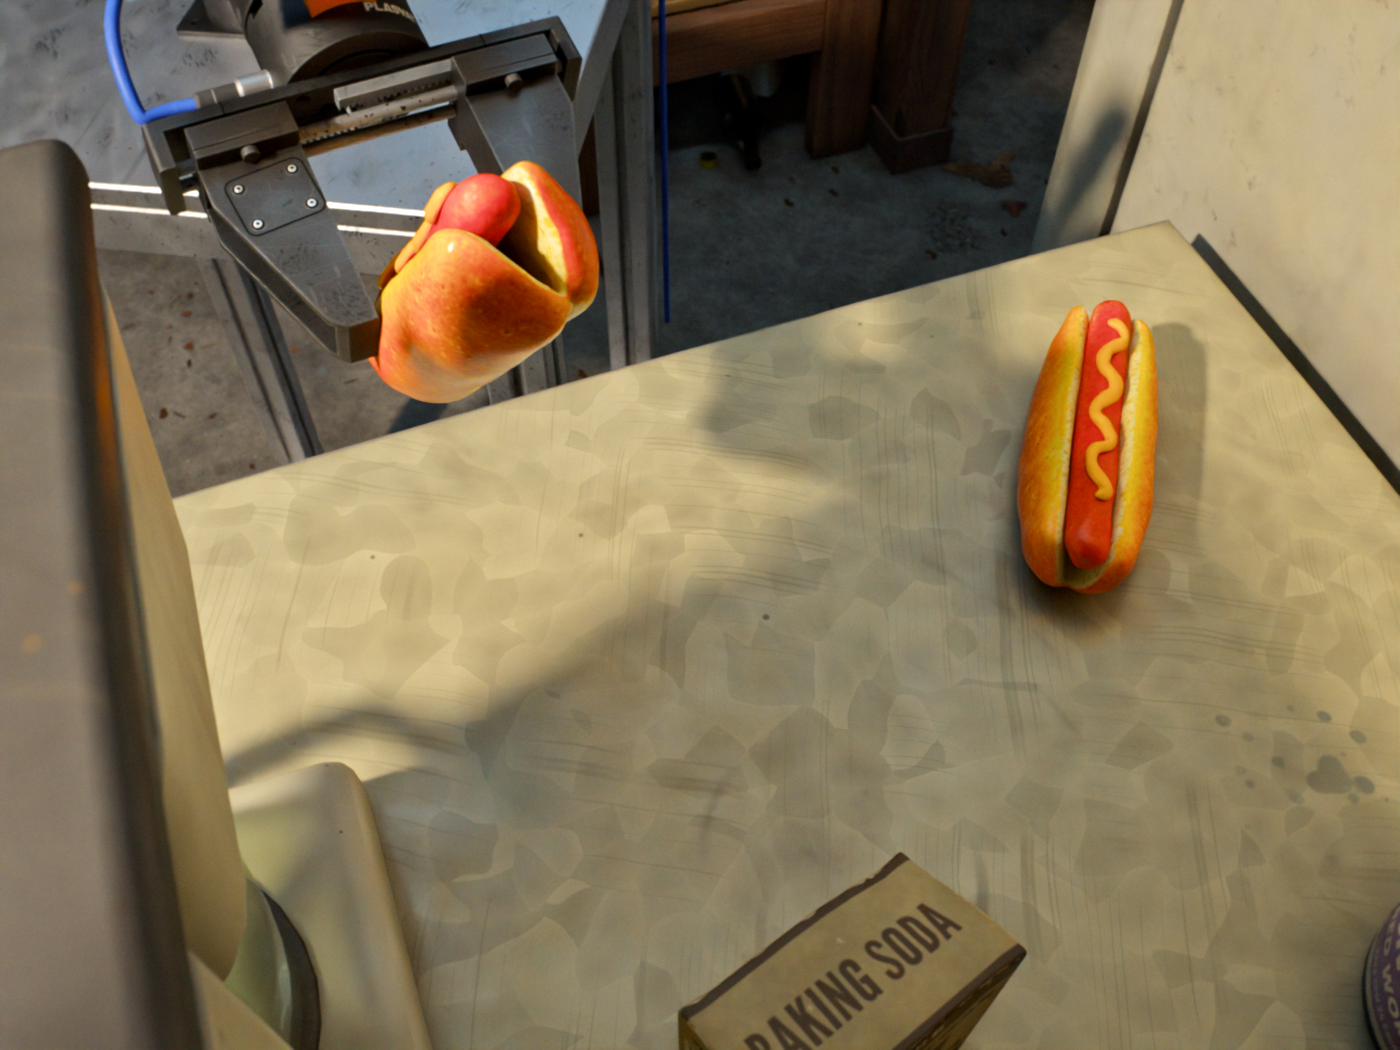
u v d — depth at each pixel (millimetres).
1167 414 643
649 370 652
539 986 481
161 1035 159
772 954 369
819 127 2054
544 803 522
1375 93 599
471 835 514
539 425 631
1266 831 520
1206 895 505
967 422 637
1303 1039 472
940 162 2105
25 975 161
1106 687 556
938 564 590
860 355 660
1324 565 594
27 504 203
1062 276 696
